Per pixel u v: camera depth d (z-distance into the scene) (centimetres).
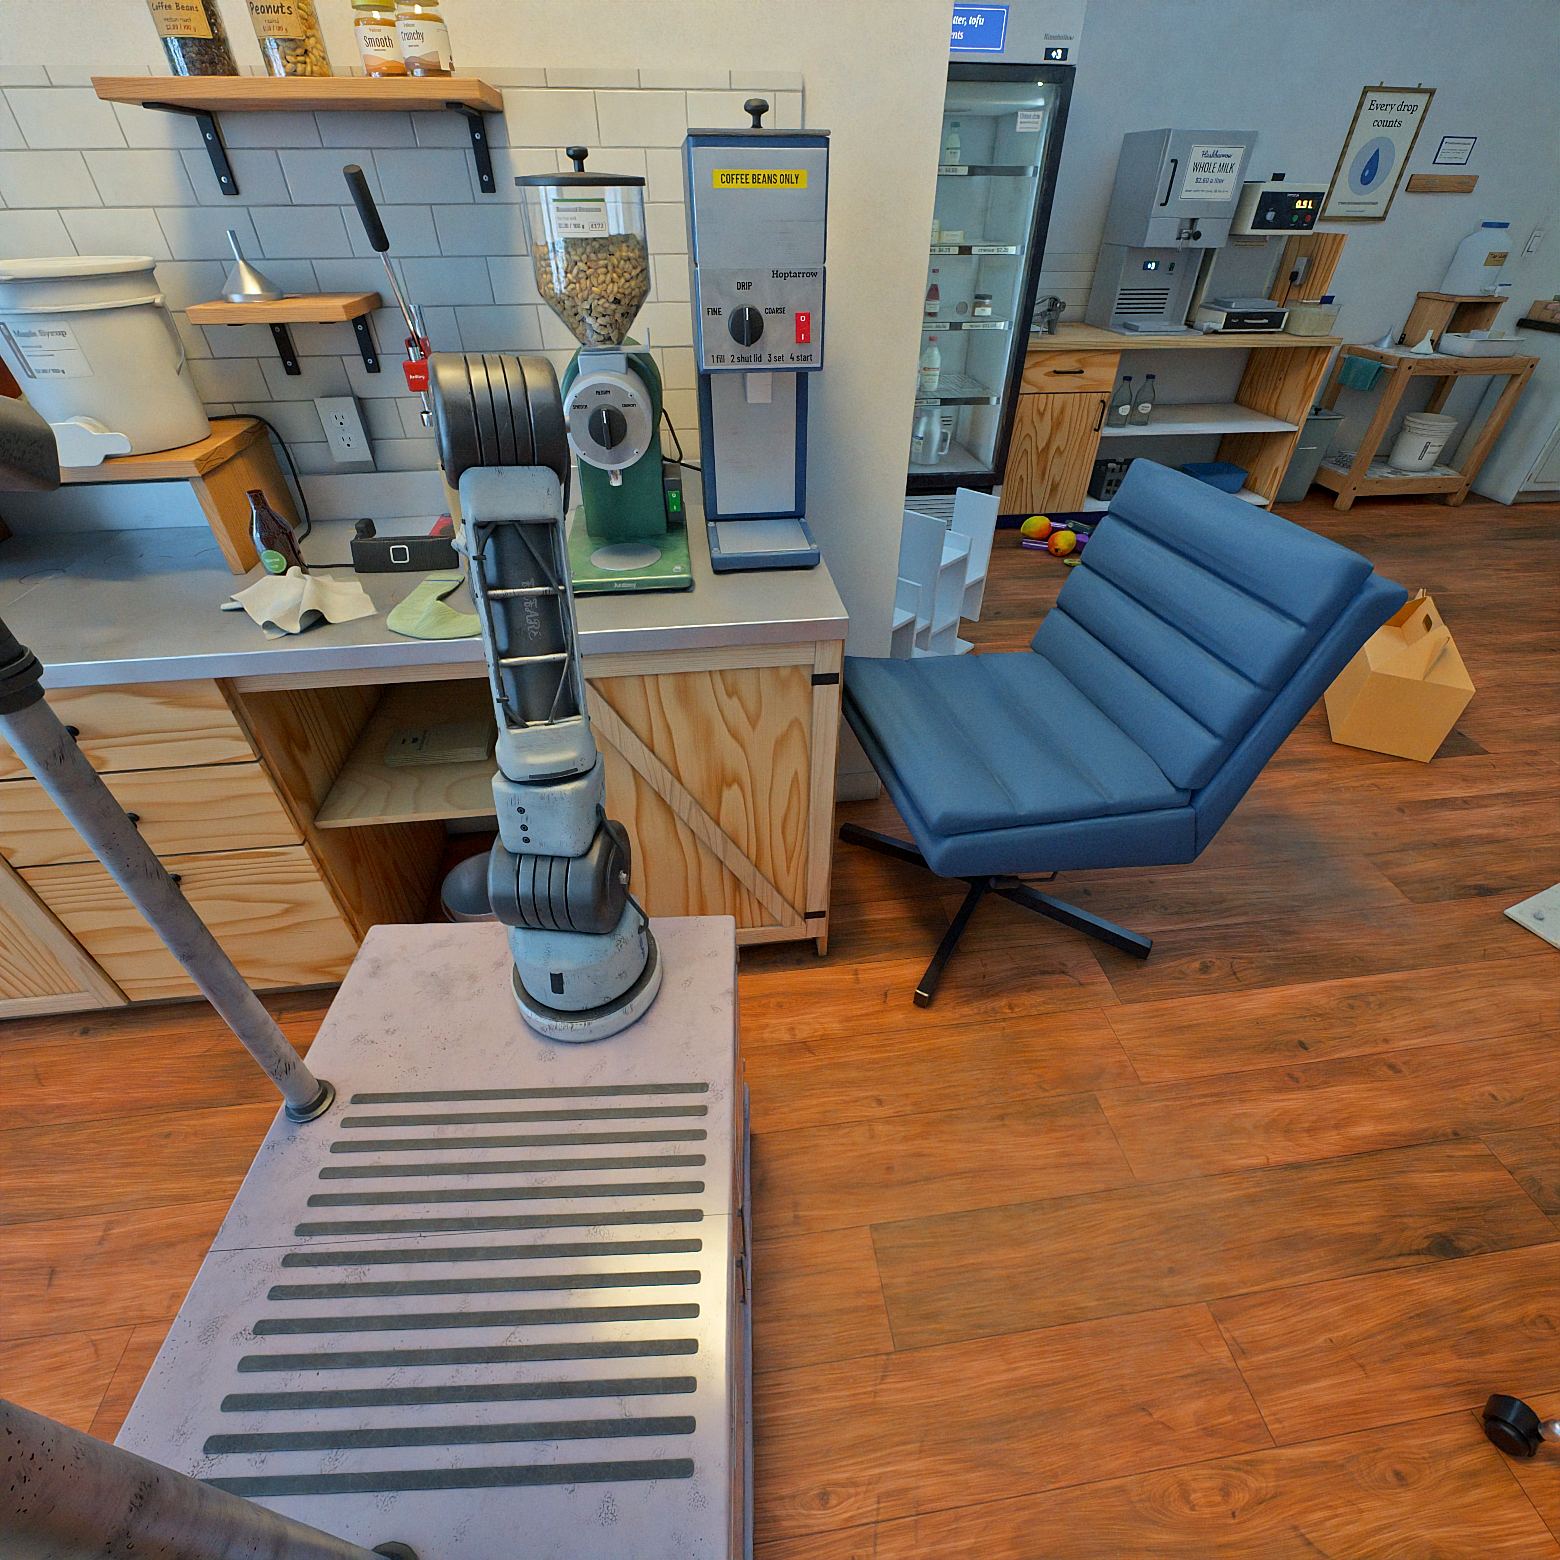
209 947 68.5
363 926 156.7
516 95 121.5
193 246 127.8
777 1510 104.2
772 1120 148.5
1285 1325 121.3
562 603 72.1
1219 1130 146.8
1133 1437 110.4
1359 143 364.6
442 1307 70.0
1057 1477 106.9
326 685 121.1
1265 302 360.3
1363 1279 126.5
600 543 137.7
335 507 155.2
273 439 147.4
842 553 178.7
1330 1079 155.2
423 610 120.5
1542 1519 103.0
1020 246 320.0
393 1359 66.7
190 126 118.6
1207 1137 145.8
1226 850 209.3
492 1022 94.2
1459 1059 158.7
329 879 146.2
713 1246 74.2
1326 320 358.3
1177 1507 104.3
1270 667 129.4
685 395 152.2
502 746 75.0
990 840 137.3
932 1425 111.5
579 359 114.8
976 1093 153.0
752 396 124.0
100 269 109.7
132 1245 130.2
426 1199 77.4
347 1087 87.2
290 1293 70.6
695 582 131.8
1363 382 404.9
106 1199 136.2
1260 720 136.6
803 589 129.6
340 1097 86.3
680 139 127.6
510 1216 76.1
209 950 68.5
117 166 120.4
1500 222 379.7
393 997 97.0
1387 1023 165.7
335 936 153.3
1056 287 385.5
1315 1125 147.6
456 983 98.8
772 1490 105.9
